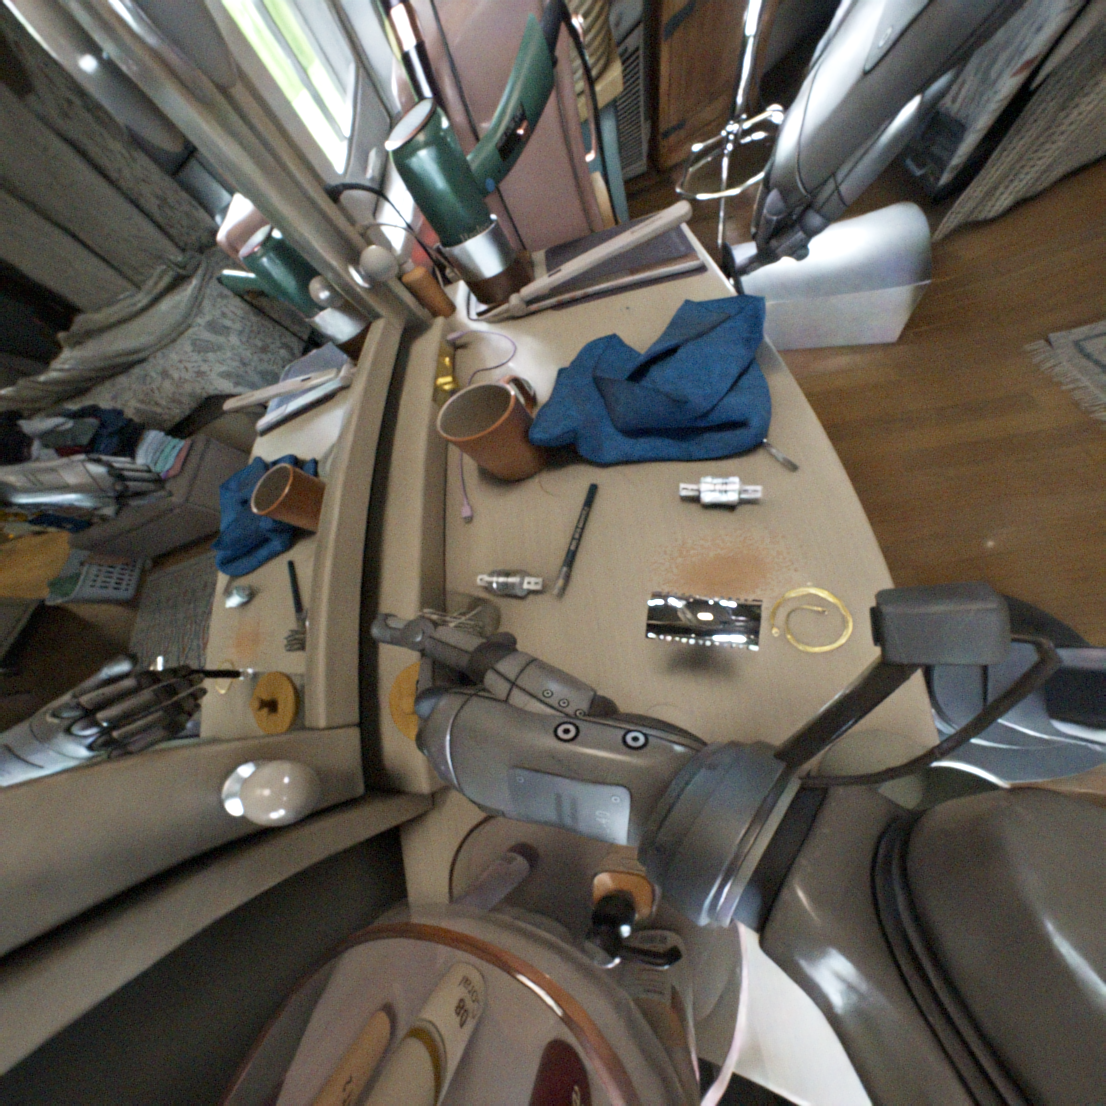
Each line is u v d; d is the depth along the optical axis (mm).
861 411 1055
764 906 73
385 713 324
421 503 387
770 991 214
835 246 940
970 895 56
